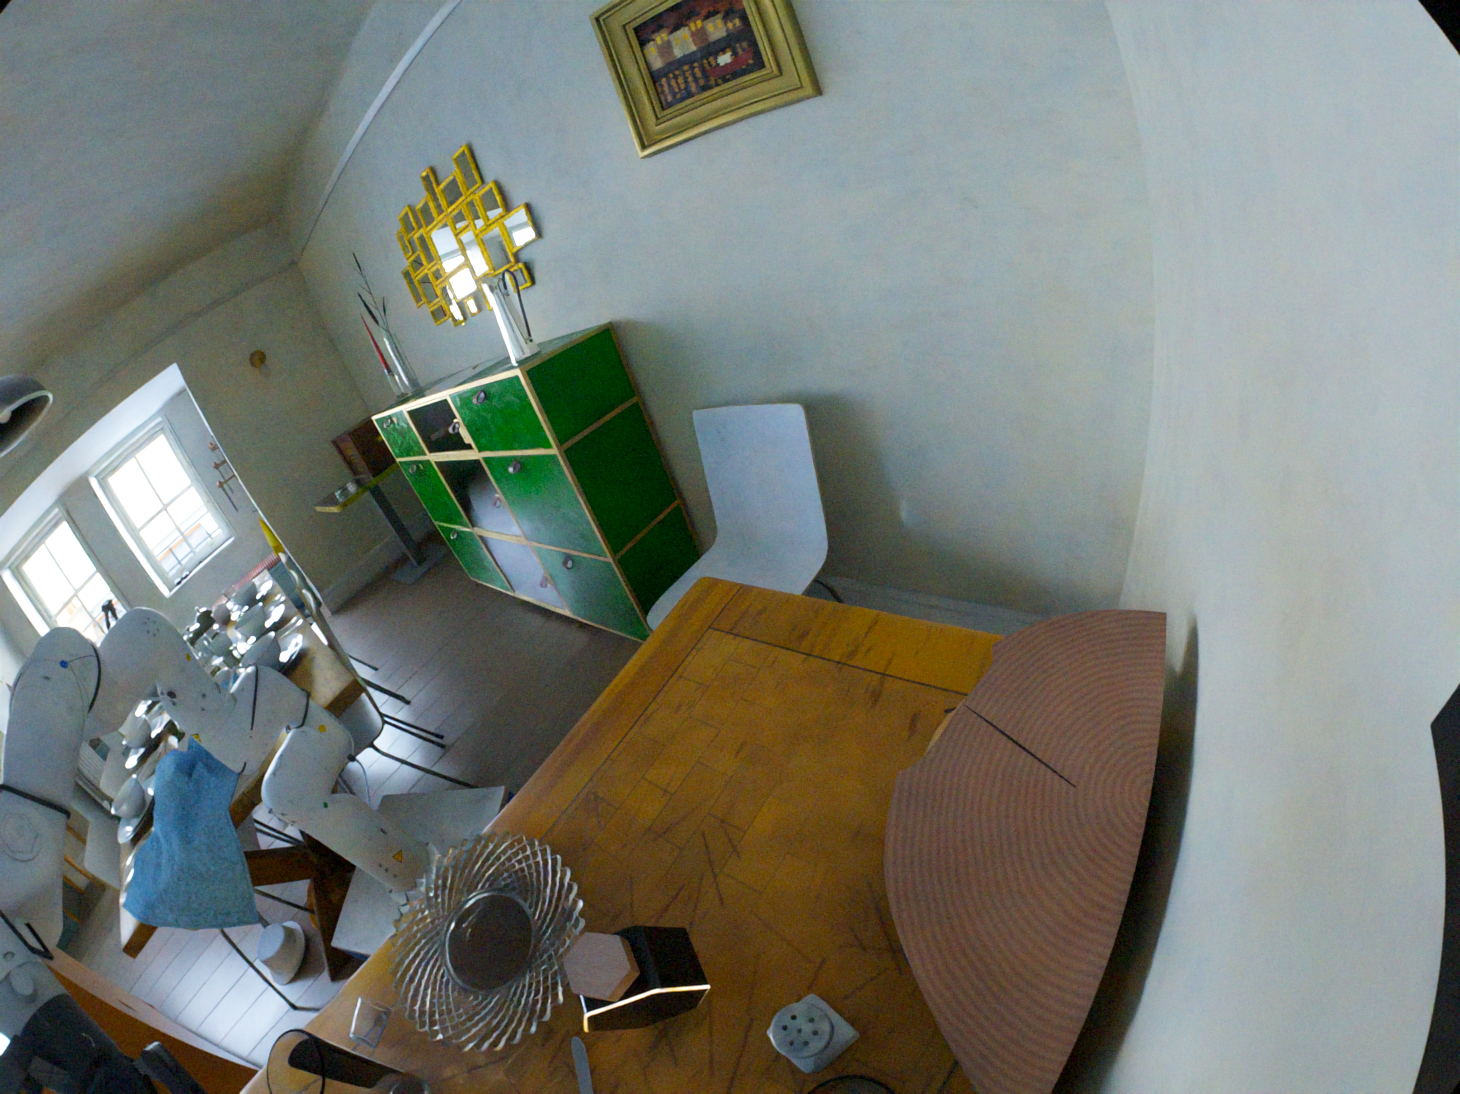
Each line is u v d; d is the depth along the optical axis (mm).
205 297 2090
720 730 576
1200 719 306
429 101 1181
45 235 575
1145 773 305
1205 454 394
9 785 134
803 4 618
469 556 2521
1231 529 302
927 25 552
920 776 403
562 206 1271
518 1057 324
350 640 2816
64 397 1429
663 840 490
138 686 358
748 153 922
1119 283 690
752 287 1160
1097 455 925
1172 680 430
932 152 733
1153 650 372
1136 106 440
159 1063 85
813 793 479
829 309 1092
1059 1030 206
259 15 580
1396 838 50
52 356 1264
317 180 1806
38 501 1606
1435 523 58
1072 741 359
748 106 809
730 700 604
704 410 1346
